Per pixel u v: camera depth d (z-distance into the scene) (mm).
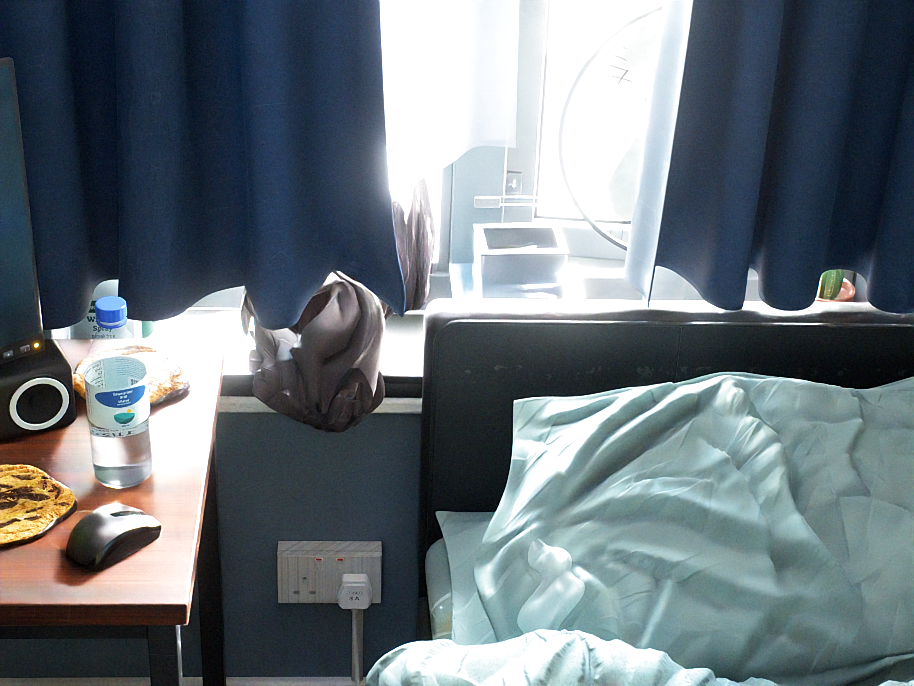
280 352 2225
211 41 2014
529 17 2296
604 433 2007
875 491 2012
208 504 2253
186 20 1980
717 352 2166
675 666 1825
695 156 2092
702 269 2114
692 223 2126
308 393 2219
